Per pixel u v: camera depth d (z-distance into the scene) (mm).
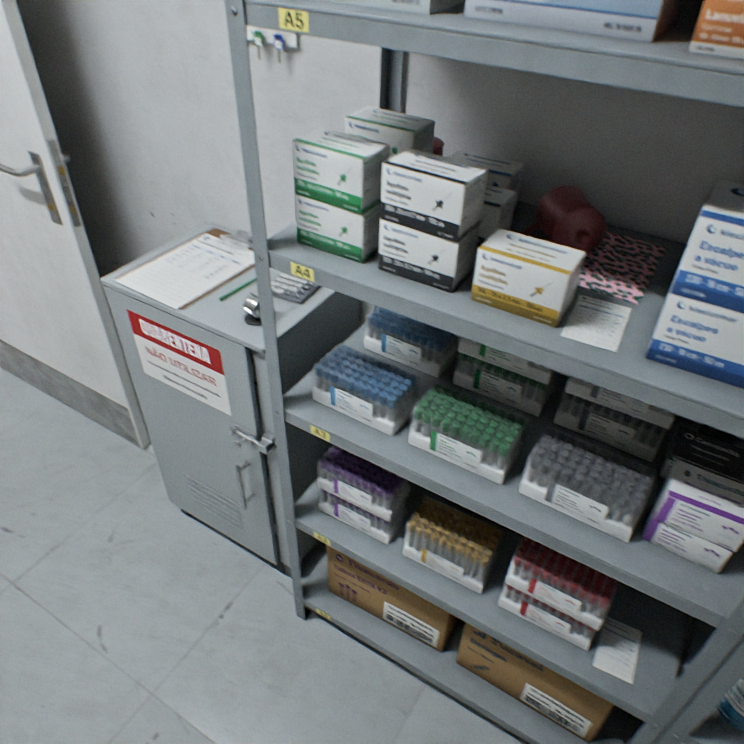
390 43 703
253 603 1809
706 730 1120
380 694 1618
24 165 1645
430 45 680
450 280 902
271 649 1704
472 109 1141
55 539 1964
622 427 1136
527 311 861
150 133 1644
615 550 995
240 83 844
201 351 1389
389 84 1188
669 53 582
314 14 733
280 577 1877
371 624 1642
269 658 1685
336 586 1673
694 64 561
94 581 1852
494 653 1439
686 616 1293
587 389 1131
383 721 1566
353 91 1252
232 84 1407
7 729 1530
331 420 1214
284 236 1042
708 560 960
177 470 1821
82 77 1666
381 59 1139
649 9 603
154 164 1704
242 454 1552
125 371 2050
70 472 2180
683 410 759
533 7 656
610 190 1088
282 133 1408
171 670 1654
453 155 1119
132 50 1514
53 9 1583
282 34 1253
